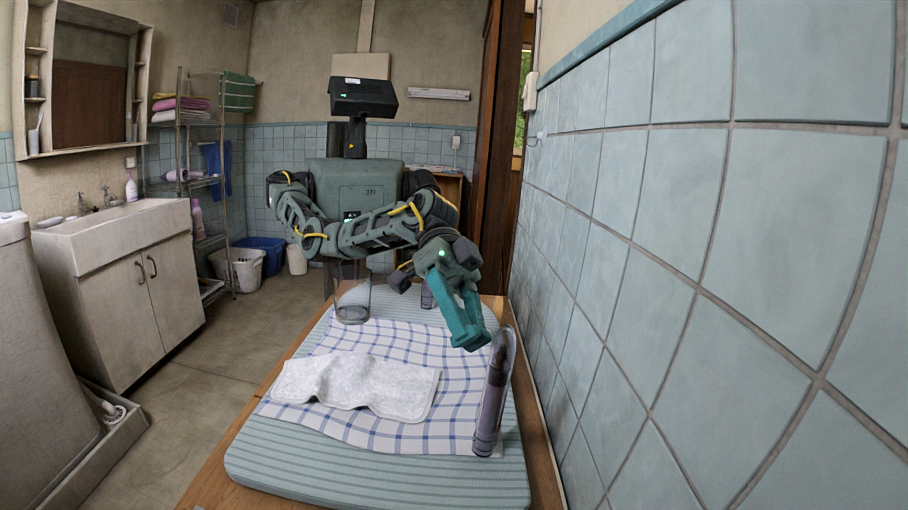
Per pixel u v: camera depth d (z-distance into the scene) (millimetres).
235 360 1603
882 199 65
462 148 2665
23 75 573
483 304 773
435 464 352
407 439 384
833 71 77
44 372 569
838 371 79
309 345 553
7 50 507
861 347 70
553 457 397
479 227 1813
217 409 1245
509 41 1531
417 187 1066
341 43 2390
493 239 1865
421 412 430
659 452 197
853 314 77
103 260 969
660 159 239
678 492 163
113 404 985
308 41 2375
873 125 64
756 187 138
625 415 257
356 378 461
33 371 527
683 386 188
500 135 1690
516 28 1507
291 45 2381
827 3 69
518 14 1481
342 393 442
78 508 551
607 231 342
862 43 59
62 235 783
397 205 542
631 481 221
